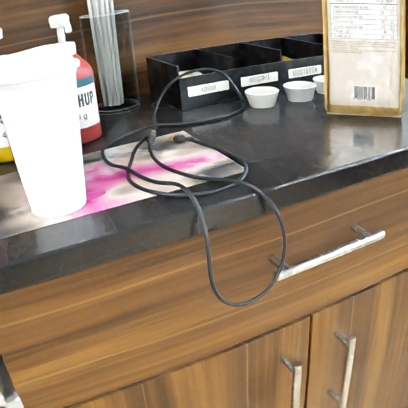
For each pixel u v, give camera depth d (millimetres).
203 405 639
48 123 452
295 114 749
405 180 651
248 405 681
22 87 428
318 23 1066
